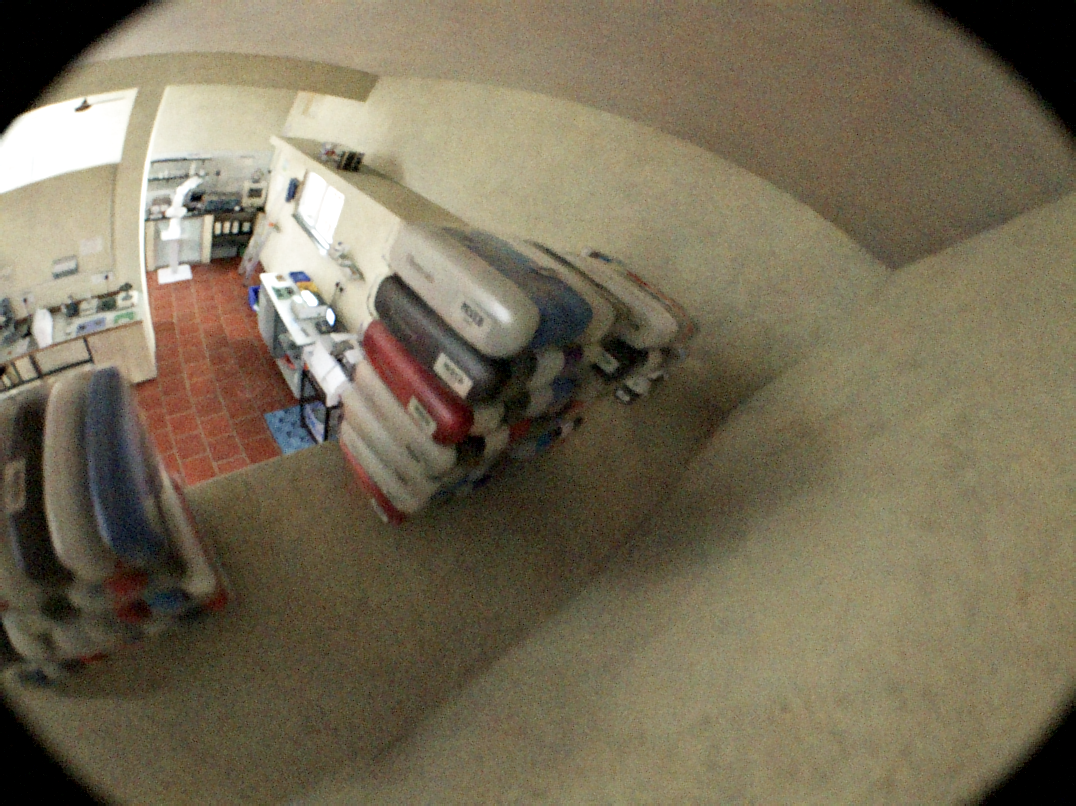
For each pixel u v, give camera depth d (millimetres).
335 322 2439
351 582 350
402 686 286
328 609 313
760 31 155
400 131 1615
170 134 1566
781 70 227
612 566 491
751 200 889
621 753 108
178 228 2411
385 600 354
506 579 449
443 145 1485
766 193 848
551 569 492
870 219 534
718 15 157
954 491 103
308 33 485
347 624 312
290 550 338
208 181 2591
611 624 289
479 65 832
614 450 773
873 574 114
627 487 705
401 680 291
